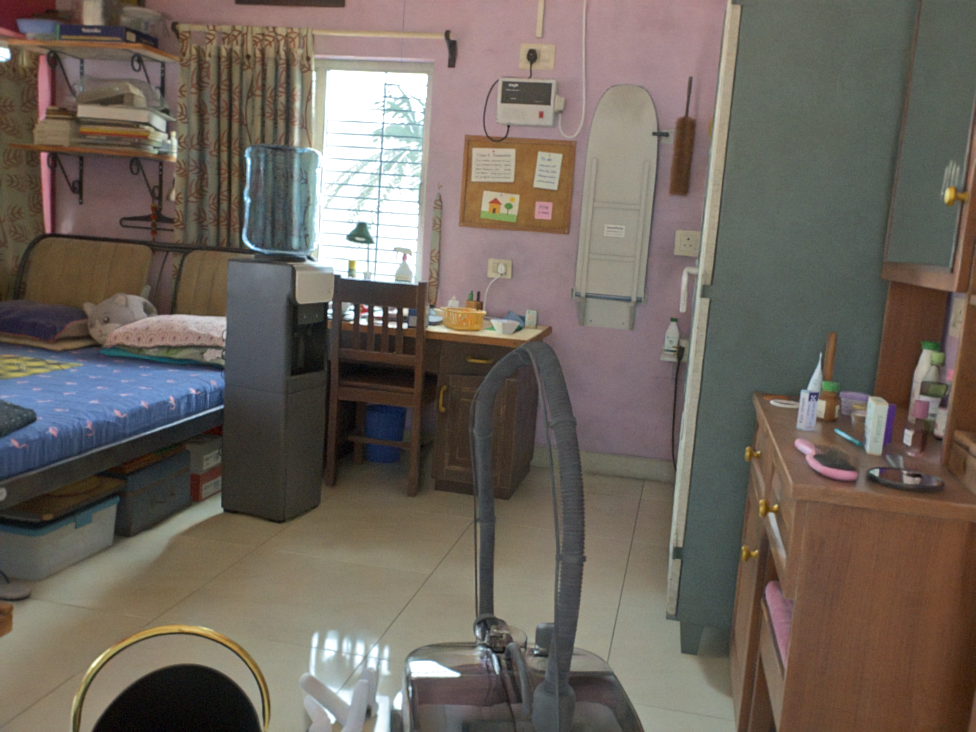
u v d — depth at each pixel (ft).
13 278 14.680
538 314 14.014
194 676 4.571
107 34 13.739
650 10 13.100
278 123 13.998
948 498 4.522
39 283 14.282
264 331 10.514
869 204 7.334
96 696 6.736
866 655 4.668
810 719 4.771
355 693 6.329
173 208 15.063
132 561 9.316
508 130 13.578
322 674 7.305
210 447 11.457
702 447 7.865
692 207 13.331
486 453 5.732
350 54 14.104
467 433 12.220
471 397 12.151
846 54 7.227
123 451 9.282
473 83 13.765
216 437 11.691
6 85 14.355
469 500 12.245
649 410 13.847
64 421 8.656
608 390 13.939
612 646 8.190
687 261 13.445
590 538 11.070
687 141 12.972
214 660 7.402
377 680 7.275
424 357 11.973
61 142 14.177
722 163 7.529
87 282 14.139
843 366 7.536
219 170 14.525
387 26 13.927
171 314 14.015
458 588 9.243
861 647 4.668
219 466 11.705
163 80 14.797
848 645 4.680
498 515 11.696
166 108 14.639
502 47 13.606
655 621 8.796
